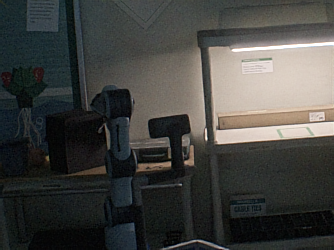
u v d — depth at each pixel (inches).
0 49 165.92
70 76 167.67
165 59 169.55
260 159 173.12
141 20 168.22
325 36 151.11
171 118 118.23
